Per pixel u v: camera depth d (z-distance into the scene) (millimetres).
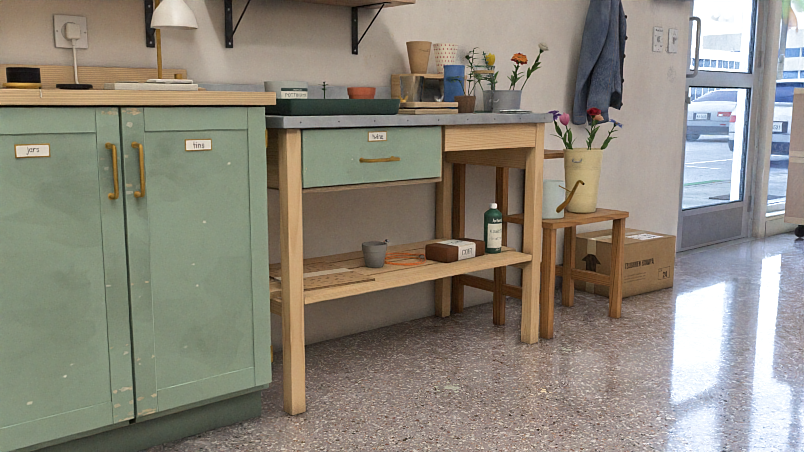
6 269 1578
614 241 3007
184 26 2002
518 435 1967
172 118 1762
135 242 1741
